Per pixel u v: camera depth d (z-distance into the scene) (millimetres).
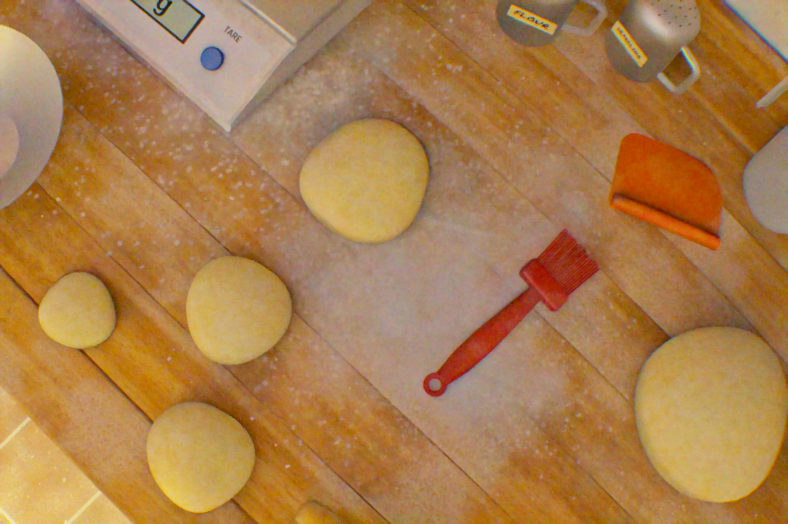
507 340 793
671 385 717
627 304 797
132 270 818
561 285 803
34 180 762
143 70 865
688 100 846
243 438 751
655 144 831
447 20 871
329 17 805
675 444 710
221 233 824
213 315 762
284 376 791
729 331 732
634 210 805
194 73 826
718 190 818
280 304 768
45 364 800
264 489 769
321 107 851
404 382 787
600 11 790
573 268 803
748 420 687
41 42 876
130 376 795
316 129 846
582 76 854
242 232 824
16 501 1649
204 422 743
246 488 769
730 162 829
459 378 786
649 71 821
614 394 778
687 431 702
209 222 827
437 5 876
